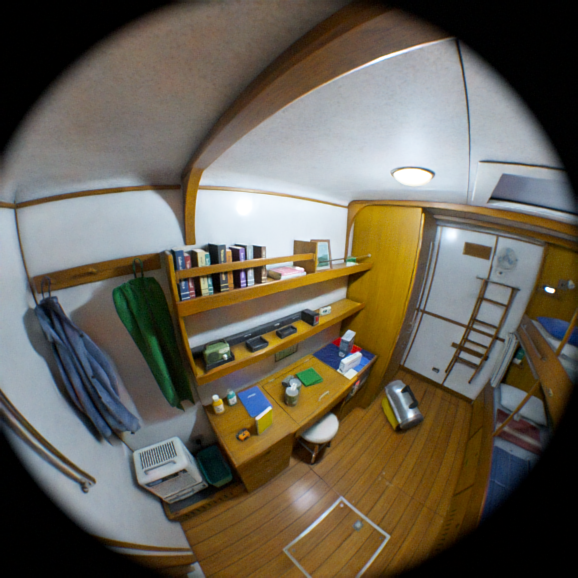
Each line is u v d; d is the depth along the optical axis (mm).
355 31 69
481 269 1292
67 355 397
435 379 1824
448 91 123
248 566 438
